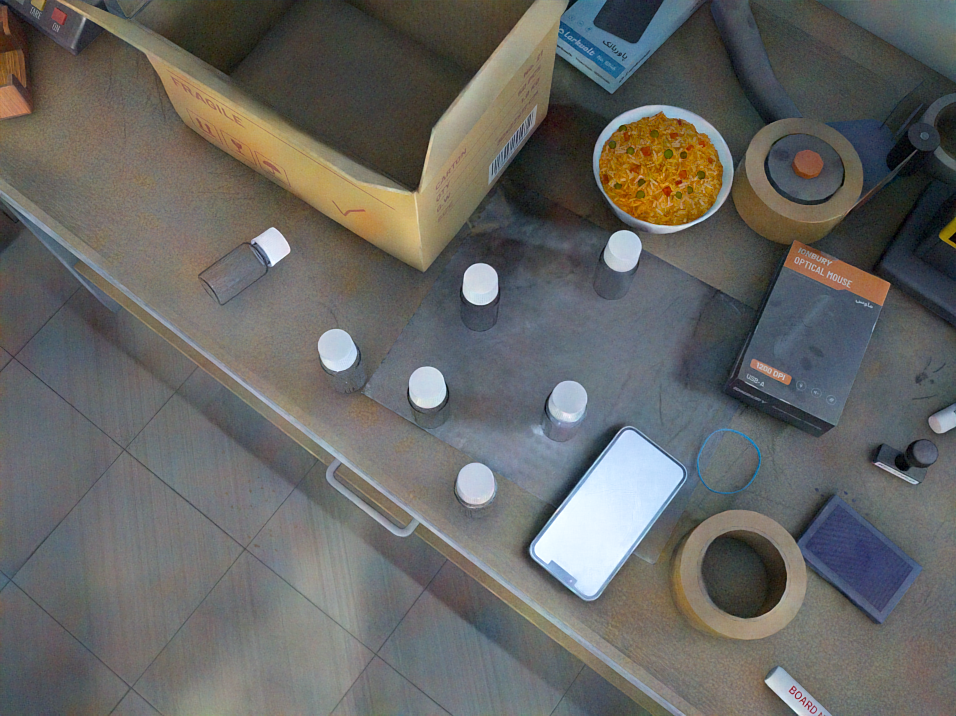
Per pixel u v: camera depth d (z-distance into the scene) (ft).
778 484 2.646
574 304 2.820
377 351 2.766
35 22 3.044
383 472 2.648
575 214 2.921
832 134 2.829
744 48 2.965
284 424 4.858
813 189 2.751
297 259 2.862
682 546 2.461
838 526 2.567
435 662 5.156
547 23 2.406
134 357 5.724
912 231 2.833
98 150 2.983
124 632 5.190
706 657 2.490
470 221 2.909
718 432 2.694
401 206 2.466
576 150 2.996
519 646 5.188
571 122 3.030
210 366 4.958
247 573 5.307
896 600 2.506
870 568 2.530
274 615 5.232
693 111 3.049
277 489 5.465
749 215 2.859
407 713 5.067
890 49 3.141
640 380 2.744
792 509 2.623
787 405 2.588
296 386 2.729
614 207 2.695
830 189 2.752
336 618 5.228
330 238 2.886
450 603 5.262
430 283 2.839
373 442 2.676
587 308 2.816
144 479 5.476
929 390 2.742
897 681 2.471
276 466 5.510
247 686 5.105
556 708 5.083
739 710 2.446
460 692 5.105
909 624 2.521
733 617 2.372
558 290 2.836
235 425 5.589
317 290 2.829
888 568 2.530
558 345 2.778
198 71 2.252
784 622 2.369
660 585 2.551
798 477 2.653
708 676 2.474
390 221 2.606
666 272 2.858
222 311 2.804
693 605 2.382
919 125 2.836
